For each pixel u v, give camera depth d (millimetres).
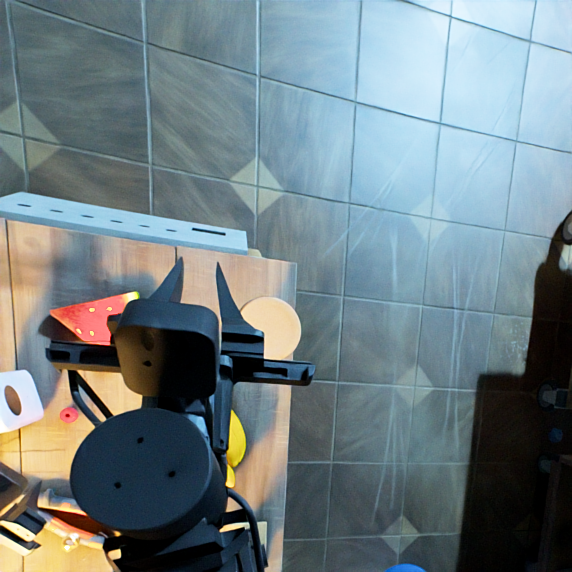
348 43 1479
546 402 1840
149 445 235
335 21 1459
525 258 1777
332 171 1528
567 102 1714
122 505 224
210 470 236
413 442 1781
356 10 1471
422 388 1752
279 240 1518
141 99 1356
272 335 644
